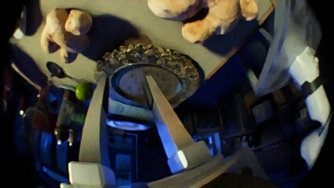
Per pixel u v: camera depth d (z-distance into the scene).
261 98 1.595
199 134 2.597
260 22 0.099
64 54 0.099
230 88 1.783
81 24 0.073
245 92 1.987
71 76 0.191
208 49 0.160
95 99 0.060
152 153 1.881
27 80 0.152
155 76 0.213
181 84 0.227
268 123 1.309
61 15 0.058
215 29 0.096
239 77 1.482
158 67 0.190
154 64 0.173
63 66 0.158
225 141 2.316
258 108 1.579
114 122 0.563
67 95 0.218
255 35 0.793
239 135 1.909
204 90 1.792
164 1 0.070
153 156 1.851
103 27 0.113
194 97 2.012
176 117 0.065
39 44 0.085
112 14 0.100
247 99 1.938
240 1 0.062
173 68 0.184
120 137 2.025
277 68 0.212
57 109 0.246
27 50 0.072
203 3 0.071
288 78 0.262
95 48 0.141
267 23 0.618
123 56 0.152
